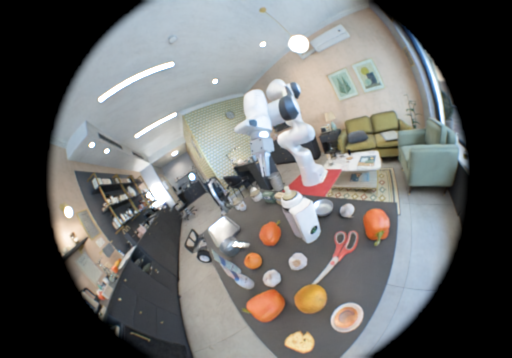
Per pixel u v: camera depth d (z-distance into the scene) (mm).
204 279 1087
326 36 791
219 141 3086
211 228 676
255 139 365
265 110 348
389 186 861
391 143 914
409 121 722
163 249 1401
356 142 1462
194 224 2927
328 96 1816
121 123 1030
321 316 107
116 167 1530
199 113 2710
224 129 3155
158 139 2803
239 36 919
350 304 83
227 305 687
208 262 1349
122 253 669
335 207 377
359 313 57
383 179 1006
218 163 3086
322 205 419
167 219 2492
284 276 252
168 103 1713
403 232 411
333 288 155
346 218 307
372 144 1193
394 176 883
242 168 3089
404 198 597
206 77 1686
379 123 1167
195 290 929
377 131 1276
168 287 800
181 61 928
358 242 215
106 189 900
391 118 934
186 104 2228
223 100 3082
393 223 169
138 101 1014
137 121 1396
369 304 66
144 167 3140
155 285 633
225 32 747
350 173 1377
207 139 2892
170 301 603
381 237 163
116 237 762
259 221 551
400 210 567
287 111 349
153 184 3425
